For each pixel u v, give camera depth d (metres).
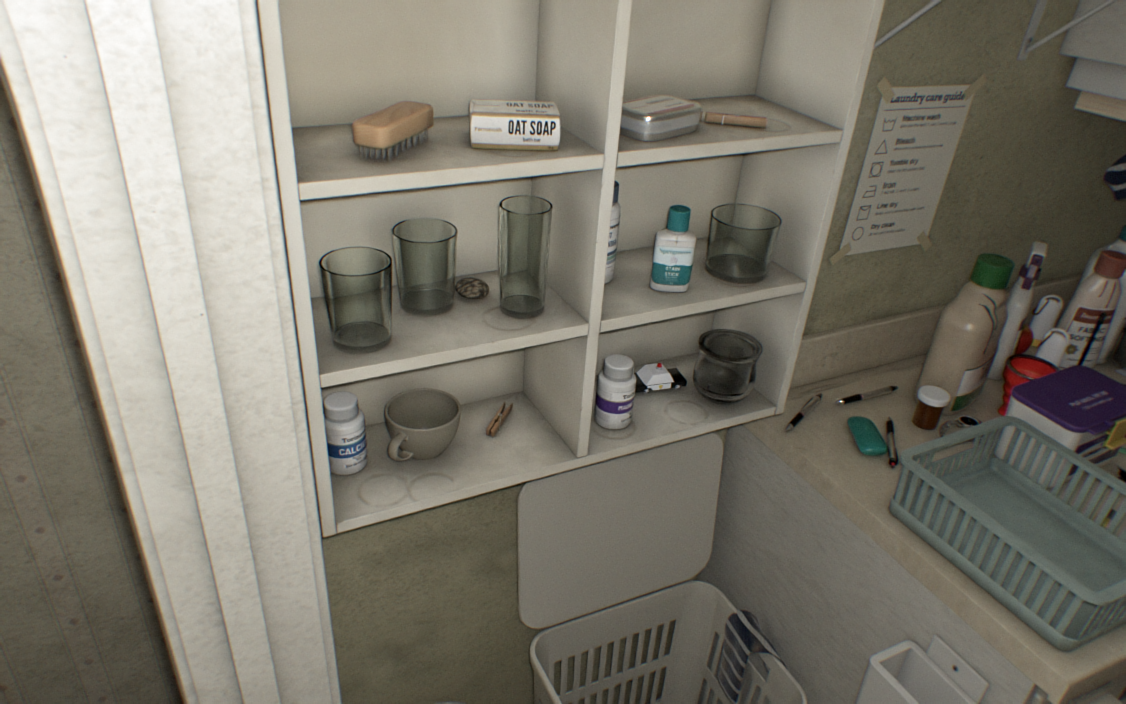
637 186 1.127
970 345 1.361
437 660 1.450
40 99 0.490
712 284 1.092
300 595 0.777
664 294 1.059
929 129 1.331
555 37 0.920
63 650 1.498
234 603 0.732
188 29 0.506
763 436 1.400
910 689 1.183
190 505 0.675
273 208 0.589
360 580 1.271
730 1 1.048
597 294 0.965
